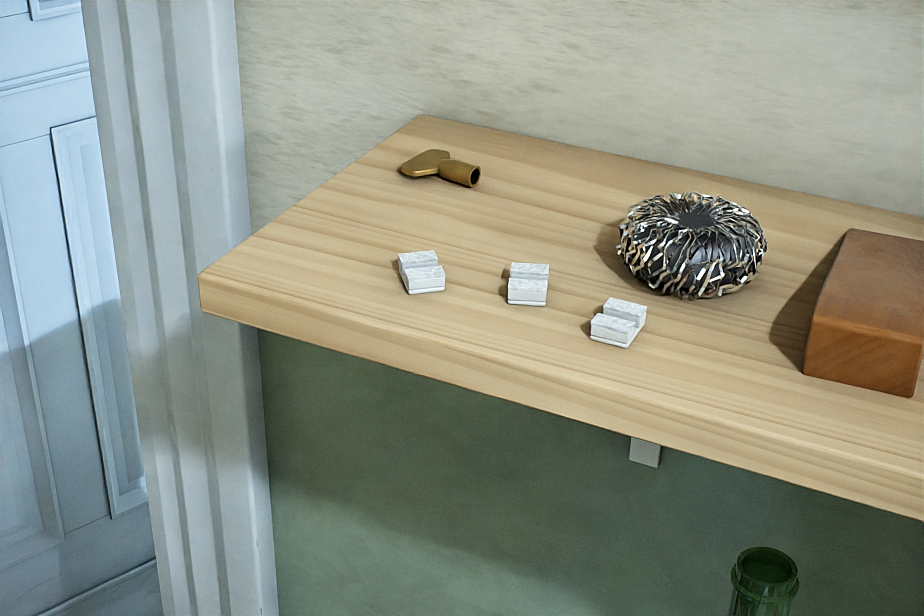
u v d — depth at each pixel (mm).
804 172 642
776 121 636
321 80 748
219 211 801
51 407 1939
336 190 638
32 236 1805
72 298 1888
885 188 627
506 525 842
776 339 525
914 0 581
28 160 1755
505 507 835
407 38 709
